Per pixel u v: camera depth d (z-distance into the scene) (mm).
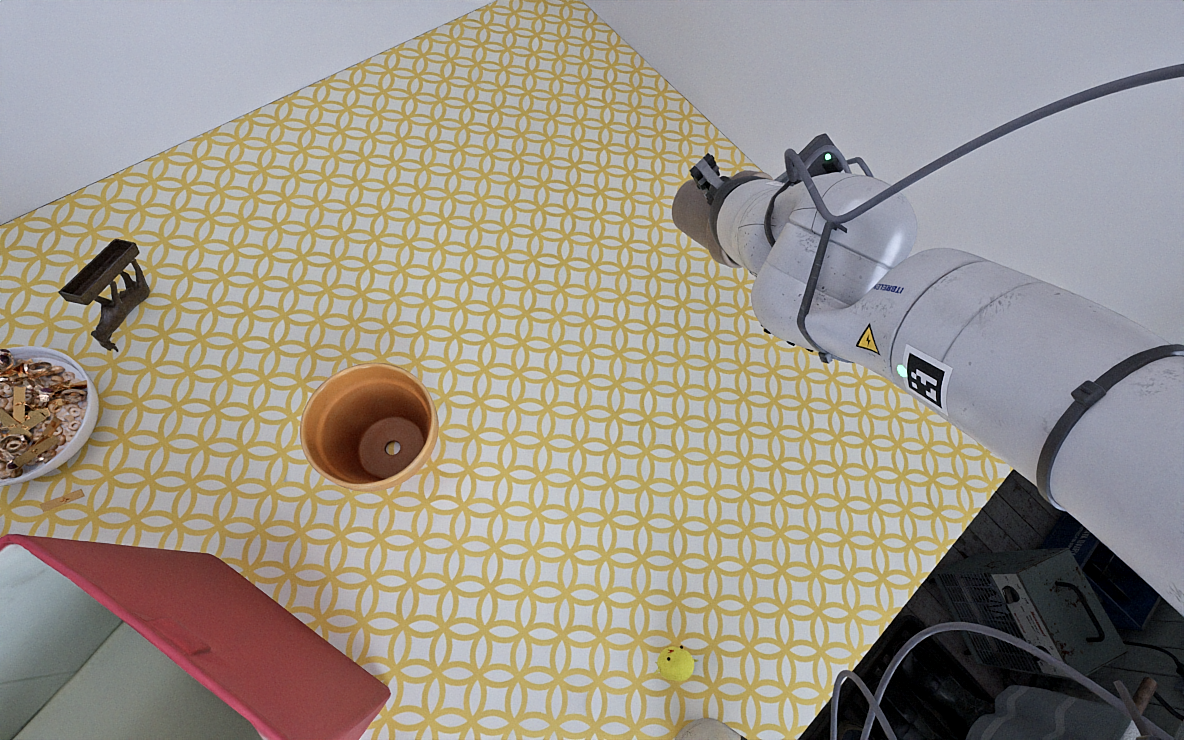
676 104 1025
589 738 654
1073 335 200
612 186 940
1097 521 185
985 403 219
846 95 791
